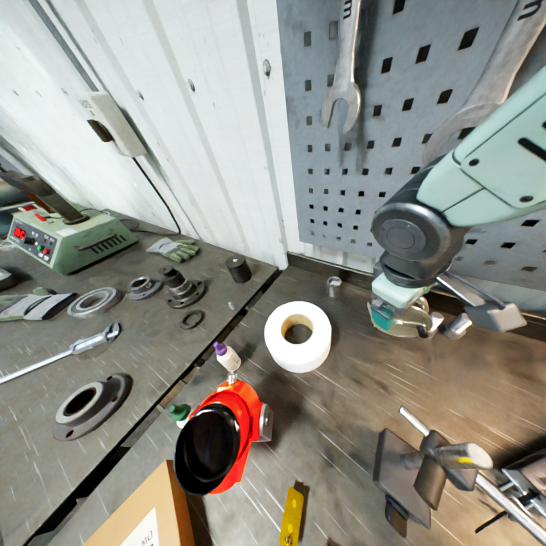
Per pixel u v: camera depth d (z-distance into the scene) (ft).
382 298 0.948
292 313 1.510
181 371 1.645
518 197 0.396
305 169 1.342
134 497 1.031
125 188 3.702
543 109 0.322
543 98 0.317
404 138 0.997
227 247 3.136
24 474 1.404
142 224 3.806
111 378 1.665
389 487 0.874
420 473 0.632
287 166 1.617
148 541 0.941
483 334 1.408
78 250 2.766
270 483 1.050
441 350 1.360
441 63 0.836
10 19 2.372
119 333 2.031
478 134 0.386
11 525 1.270
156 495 1.018
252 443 1.156
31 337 2.168
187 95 1.711
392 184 1.135
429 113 0.916
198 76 1.585
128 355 1.838
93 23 1.807
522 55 0.670
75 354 1.933
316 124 1.148
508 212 0.423
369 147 1.251
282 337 1.378
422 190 0.502
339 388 1.268
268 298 1.888
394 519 0.870
